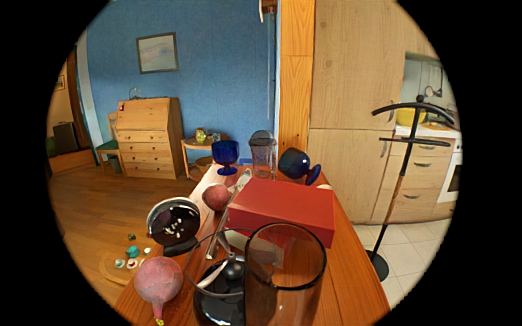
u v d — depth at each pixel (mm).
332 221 309
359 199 1381
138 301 252
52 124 3302
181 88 2396
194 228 364
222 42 2147
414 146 1188
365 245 1330
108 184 2280
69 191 2068
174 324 226
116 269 1133
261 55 2160
